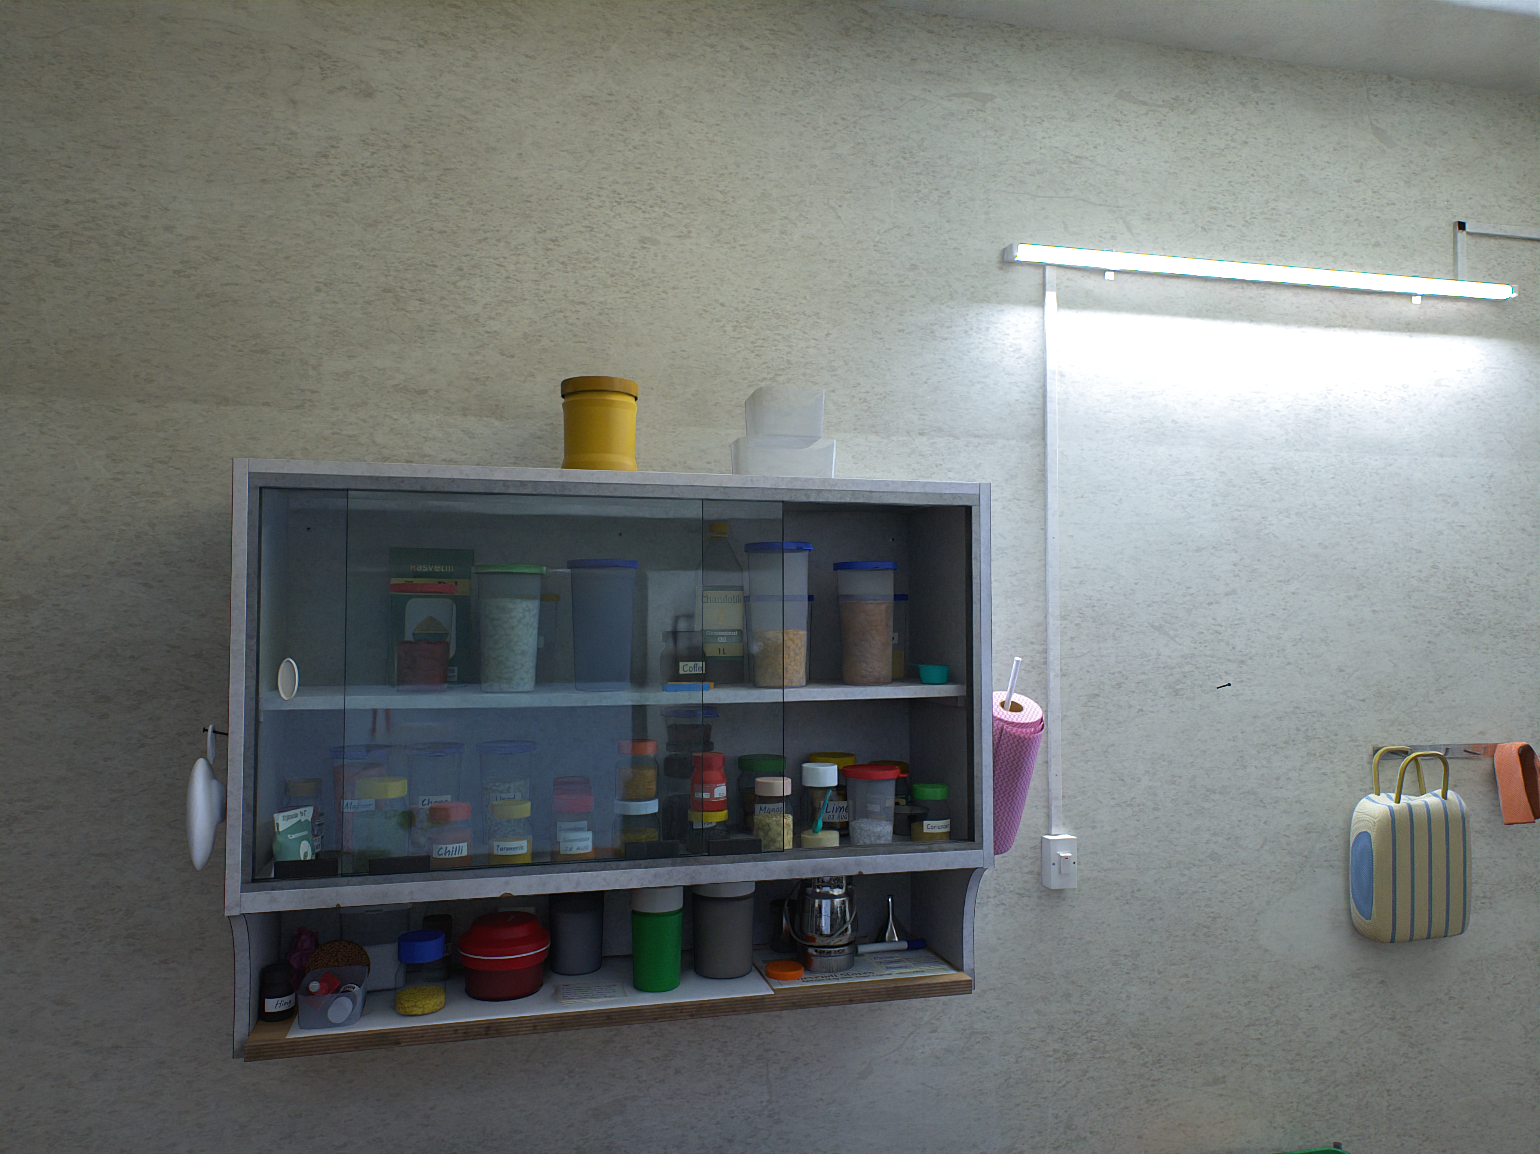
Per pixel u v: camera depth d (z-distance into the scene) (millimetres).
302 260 1778
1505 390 2363
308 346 1776
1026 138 2107
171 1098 1689
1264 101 2242
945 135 2066
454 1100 1788
